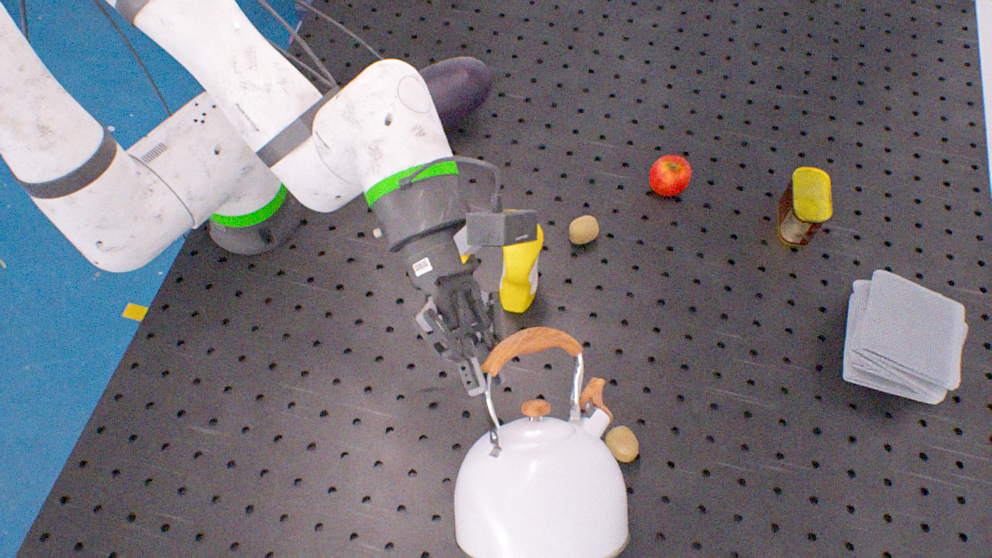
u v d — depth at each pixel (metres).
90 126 0.913
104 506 1.036
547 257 1.239
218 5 0.826
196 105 1.056
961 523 1.042
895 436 1.100
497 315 0.853
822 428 1.105
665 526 1.034
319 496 1.047
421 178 0.780
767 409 1.118
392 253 1.239
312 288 1.205
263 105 0.846
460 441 1.088
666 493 1.056
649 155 1.345
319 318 1.180
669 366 1.149
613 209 1.289
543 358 1.152
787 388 1.134
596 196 1.300
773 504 1.050
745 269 1.234
